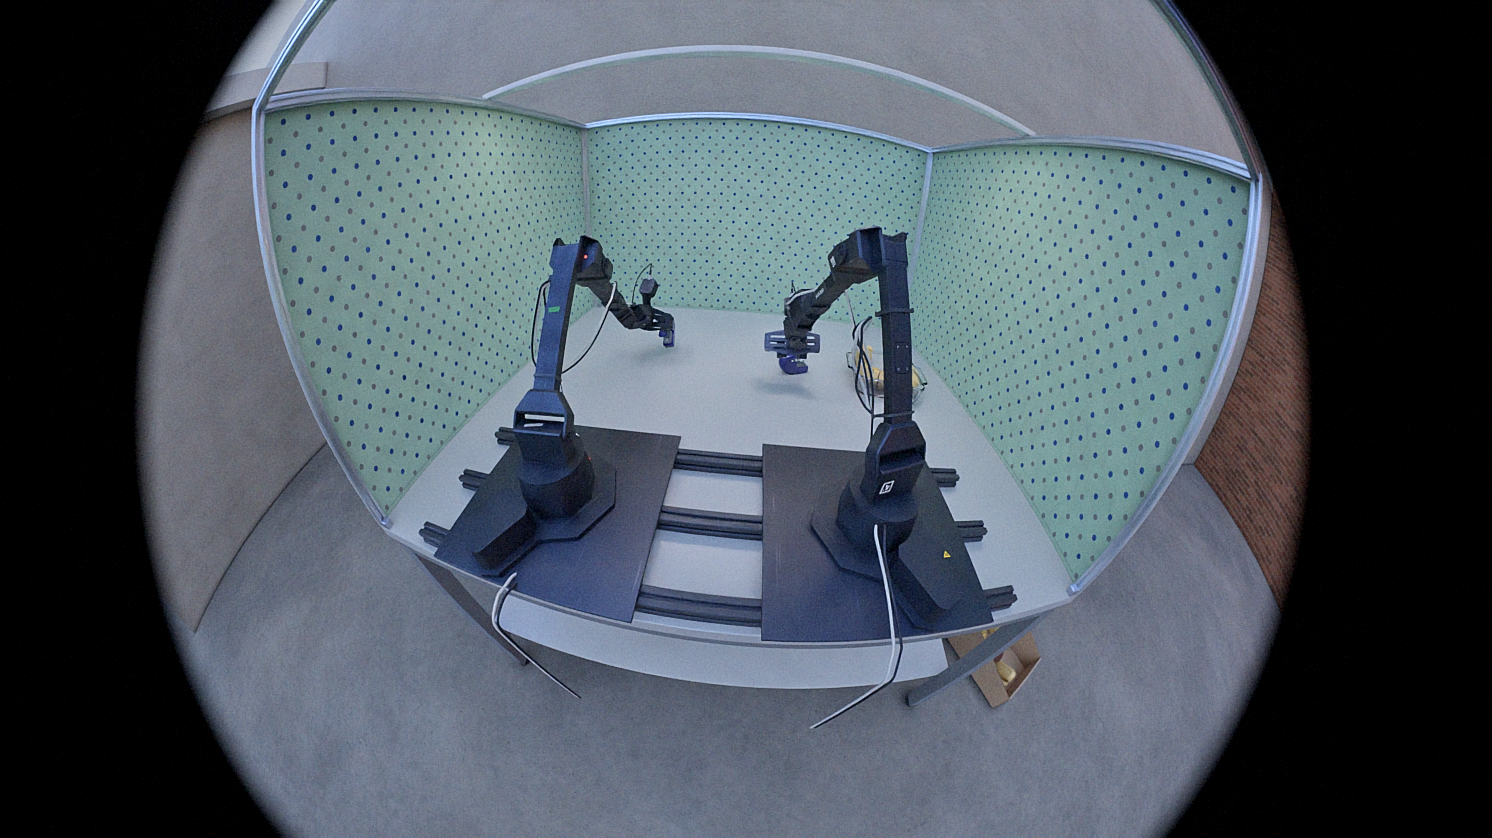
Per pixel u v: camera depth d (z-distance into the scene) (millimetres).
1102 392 384
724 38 916
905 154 1012
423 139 408
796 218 1224
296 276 219
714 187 1187
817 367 1056
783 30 873
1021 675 762
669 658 804
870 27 802
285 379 1118
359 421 405
